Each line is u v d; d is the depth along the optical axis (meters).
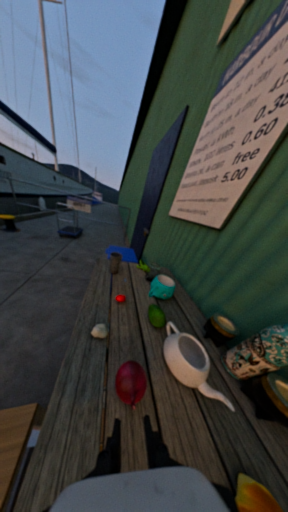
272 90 0.392
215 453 0.219
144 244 1.645
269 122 0.388
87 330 0.361
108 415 0.229
